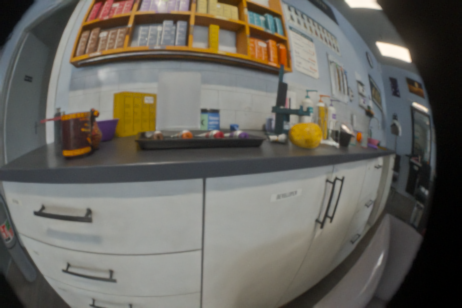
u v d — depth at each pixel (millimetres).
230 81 899
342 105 1236
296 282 562
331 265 702
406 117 1224
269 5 814
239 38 804
